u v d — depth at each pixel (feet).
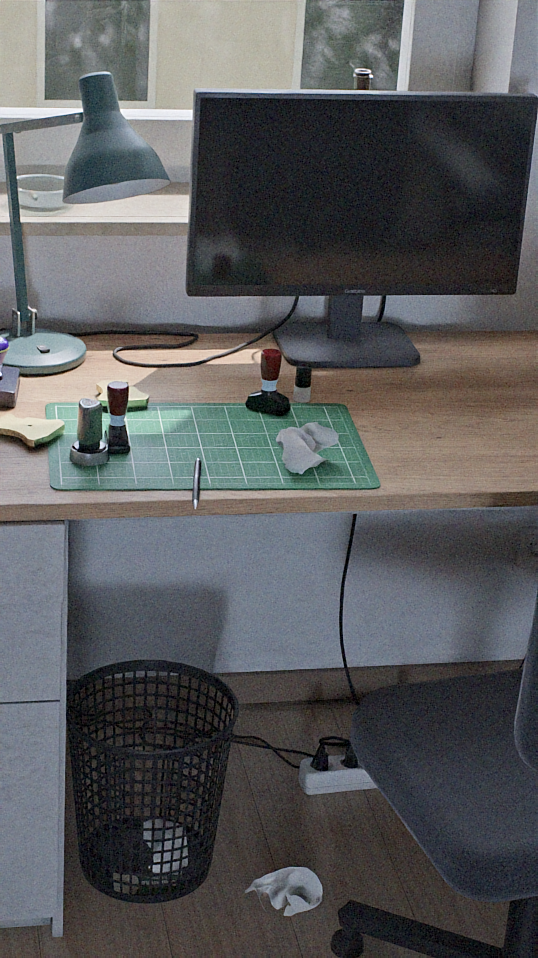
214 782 9.587
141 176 8.091
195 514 8.060
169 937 9.094
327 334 9.854
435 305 10.293
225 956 8.988
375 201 9.420
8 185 9.315
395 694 8.346
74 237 9.748
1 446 8.428
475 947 8.591
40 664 8.313
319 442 8.490
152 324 10.035
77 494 8.011
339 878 9.604
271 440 8.644
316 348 9.699
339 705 11.161
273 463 8.406
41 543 7.947
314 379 9.410
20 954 8.915
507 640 11.332
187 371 9.410
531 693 6.683
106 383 9.059
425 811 7.590
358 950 9.015
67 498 7.968
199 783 9.034
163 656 10.935
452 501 8.268
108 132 8.157
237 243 9.381
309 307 10.160
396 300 10.237
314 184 9.323
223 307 10.068
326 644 11.106
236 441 8.610
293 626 11.010
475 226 9.579
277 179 9.276
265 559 10.782
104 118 8.194
